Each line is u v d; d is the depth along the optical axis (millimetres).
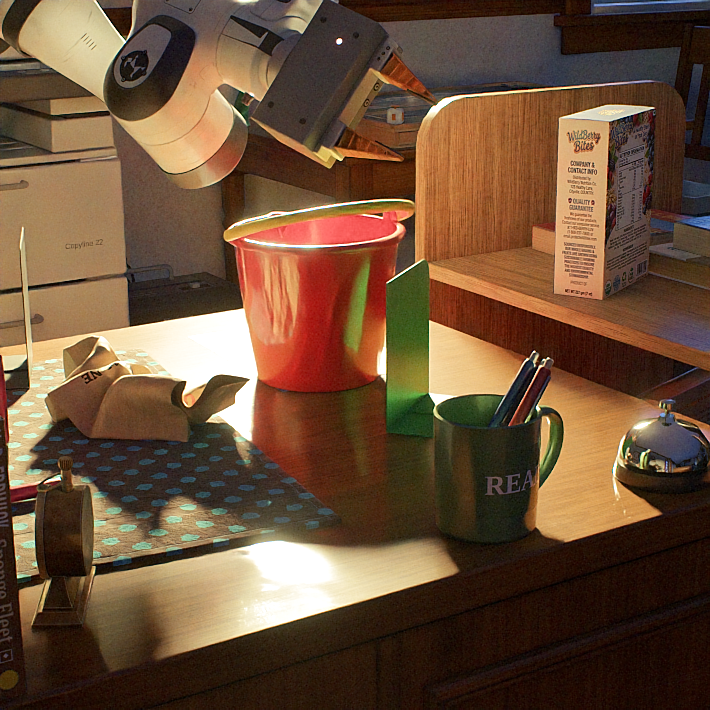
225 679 970
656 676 1203
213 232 3720
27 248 2853
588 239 1640
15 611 883
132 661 938
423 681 1066
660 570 1174
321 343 1444
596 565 1132
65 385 1336
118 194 2928
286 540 1120
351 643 1020
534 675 1118
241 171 3594
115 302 2980
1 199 2801
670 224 1895
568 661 1134
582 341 2018
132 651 951
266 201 3781
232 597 1026
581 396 1450
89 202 2899
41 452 1298
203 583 1048
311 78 1361
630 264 1708
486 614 1084
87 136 2906
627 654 1177
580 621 1139
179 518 1152
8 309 2861
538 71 4150
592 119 1604
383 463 1277
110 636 972
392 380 1353
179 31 1409
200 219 3692
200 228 3698
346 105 1361
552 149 1909
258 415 1403
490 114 1842
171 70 1401
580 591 1131
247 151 3482
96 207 2909
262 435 1349
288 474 1242
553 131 1903
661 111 1995
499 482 1089
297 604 1015
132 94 1403
